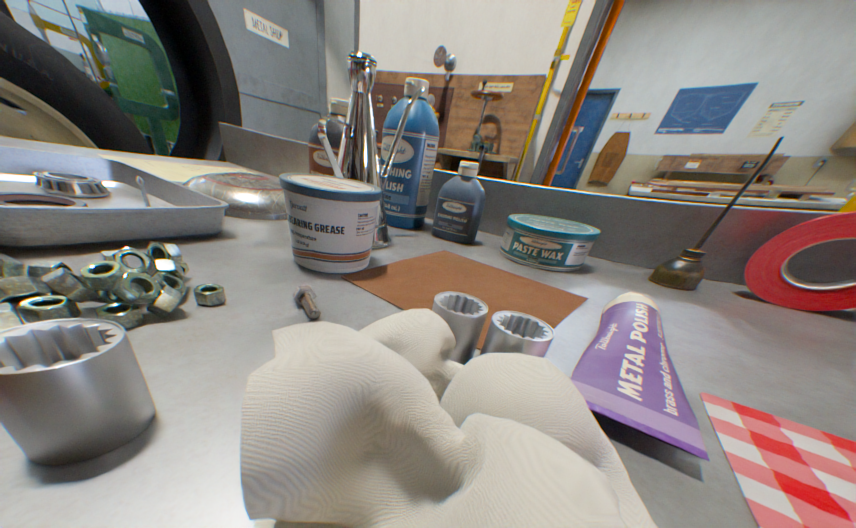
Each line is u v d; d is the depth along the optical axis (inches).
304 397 3.61
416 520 4.41
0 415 4.70
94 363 4.76
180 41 51.39
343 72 160.35
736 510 6.10
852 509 6.55
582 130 274.29
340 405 3.86
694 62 234.21
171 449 5.53
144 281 8.54
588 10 72.14
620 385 7.78
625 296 11.12
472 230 19.95
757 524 5.95
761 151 233.54
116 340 5.13
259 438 3.43
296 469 3.66
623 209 19.50
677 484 6.33
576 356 9.89
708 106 236.91
